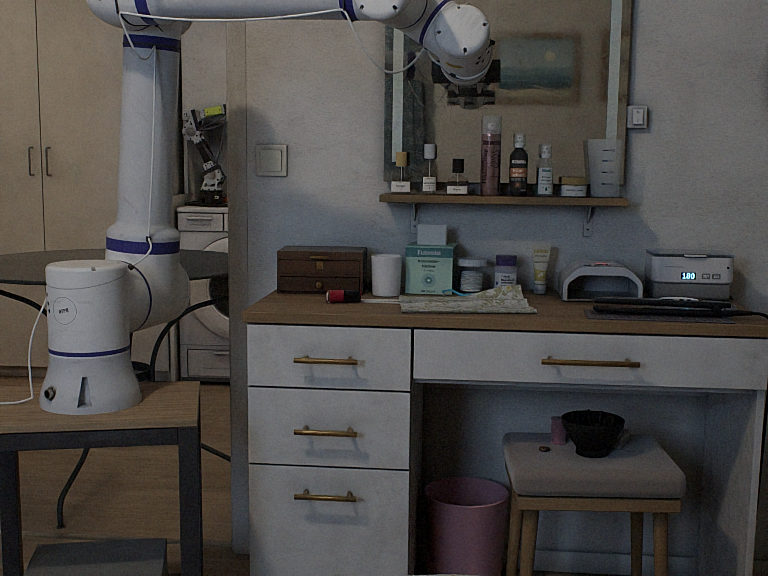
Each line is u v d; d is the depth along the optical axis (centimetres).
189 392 203.5
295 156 247.4
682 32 233.9
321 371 206.4
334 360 201.4
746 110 234.9
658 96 236.5
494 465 253.7
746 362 197.2
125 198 201.7
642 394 247.2
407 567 210.7
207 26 452.0
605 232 242.4
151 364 314.8
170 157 203.3
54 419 181.8
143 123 198.4
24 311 460.0
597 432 201.0
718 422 230.9
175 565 256.4
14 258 320.3
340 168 246.7
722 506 225.2
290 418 208.5
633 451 210.7
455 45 173.4
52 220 452.3
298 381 207.2
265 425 209.3
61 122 445.3
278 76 245.0
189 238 446.5
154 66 195.4
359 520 210.3
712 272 223.7
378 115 243.9
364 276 237.2
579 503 198.7
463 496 249.4
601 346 199.7
